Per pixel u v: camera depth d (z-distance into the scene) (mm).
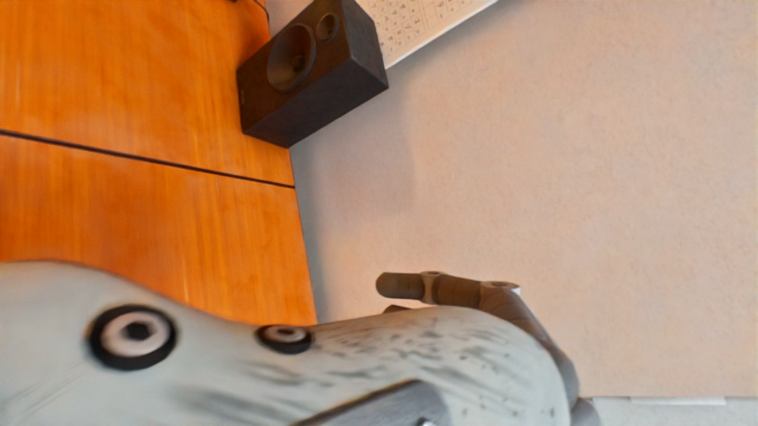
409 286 162
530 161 362
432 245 421
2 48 274
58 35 310
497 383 53
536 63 364
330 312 511
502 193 377
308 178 556
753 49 271
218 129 430
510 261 367
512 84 377
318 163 544
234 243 402
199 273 356
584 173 333
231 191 419
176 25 423
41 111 283
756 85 269
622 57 320
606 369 313
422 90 443
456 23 399
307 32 396
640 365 300
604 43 329
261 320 402
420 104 443
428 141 433
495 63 390
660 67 304
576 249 333
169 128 375
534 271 353
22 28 289
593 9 337
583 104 337
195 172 386
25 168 264
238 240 407
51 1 314
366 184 486
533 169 360
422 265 428
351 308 489
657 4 308
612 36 326
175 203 356
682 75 295
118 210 310
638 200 307
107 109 327
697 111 288
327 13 382
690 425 352
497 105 385
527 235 359
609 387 311
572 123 341
